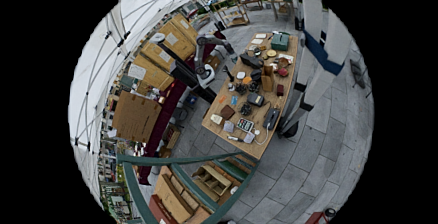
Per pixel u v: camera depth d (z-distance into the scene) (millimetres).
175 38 1248
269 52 823
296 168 920
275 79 723
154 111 1372
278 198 862
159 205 268
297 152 991
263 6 2692
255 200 999
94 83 691
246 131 694
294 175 897
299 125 1086
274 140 1207
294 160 976
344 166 448
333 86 863
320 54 108
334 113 801
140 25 1098
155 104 1363
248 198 1057
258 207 926
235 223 910
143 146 1495
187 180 307
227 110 831
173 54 738
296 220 509
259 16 2384
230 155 943
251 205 986
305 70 239
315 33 101
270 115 629
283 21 1764
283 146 1119
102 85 1015
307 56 185
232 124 750
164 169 343
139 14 734
